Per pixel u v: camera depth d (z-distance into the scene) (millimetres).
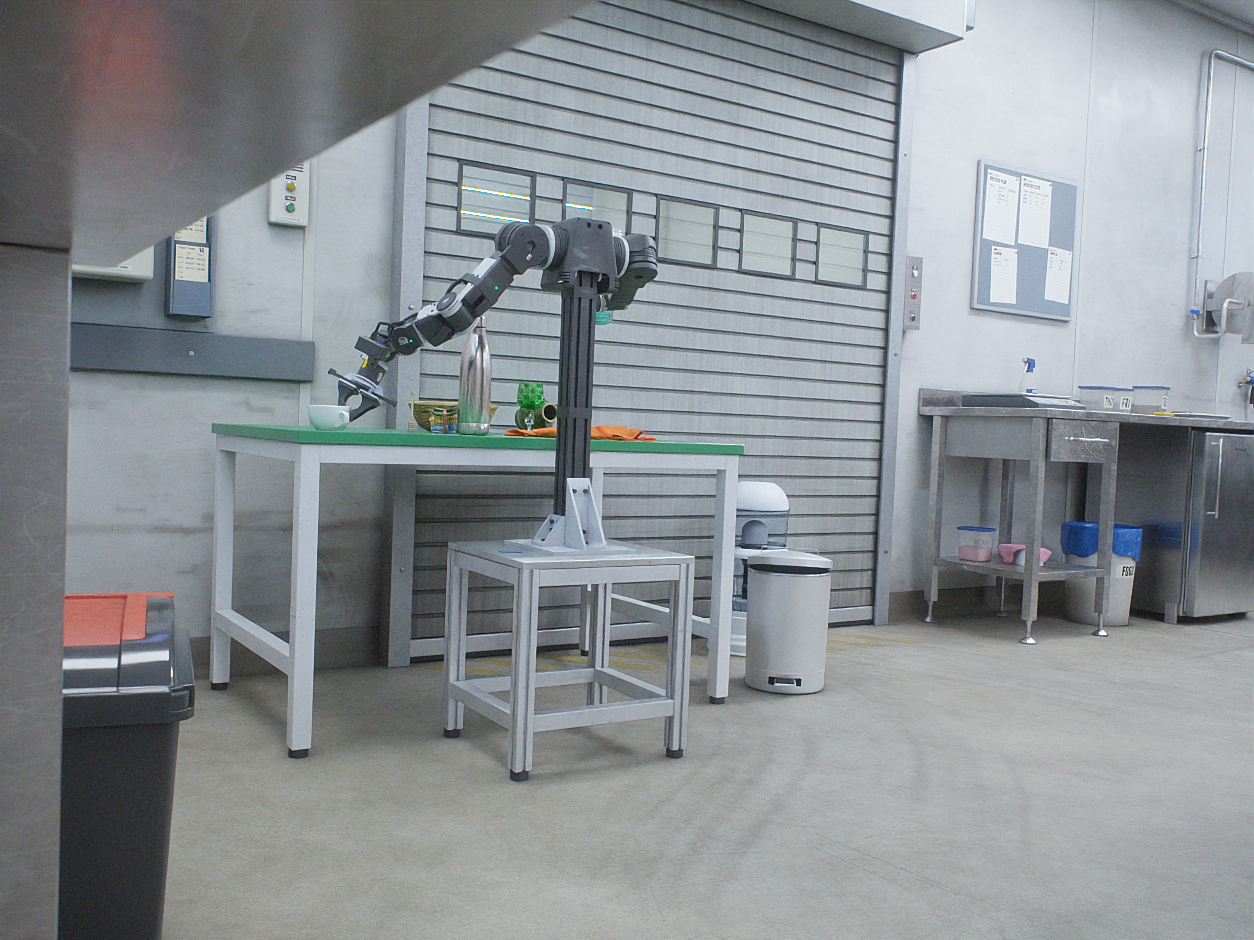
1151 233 5646
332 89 313
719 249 4131
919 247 4759
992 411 4487
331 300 3407
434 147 3499
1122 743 2952
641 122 3905
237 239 3249
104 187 468
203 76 305
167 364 3141
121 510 3121
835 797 2417
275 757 2533
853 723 3042
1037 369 5223
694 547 4132
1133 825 2318
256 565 3330
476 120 3570
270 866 1927
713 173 4084
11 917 672
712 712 3097
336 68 293
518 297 3685
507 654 3733
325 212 3383
